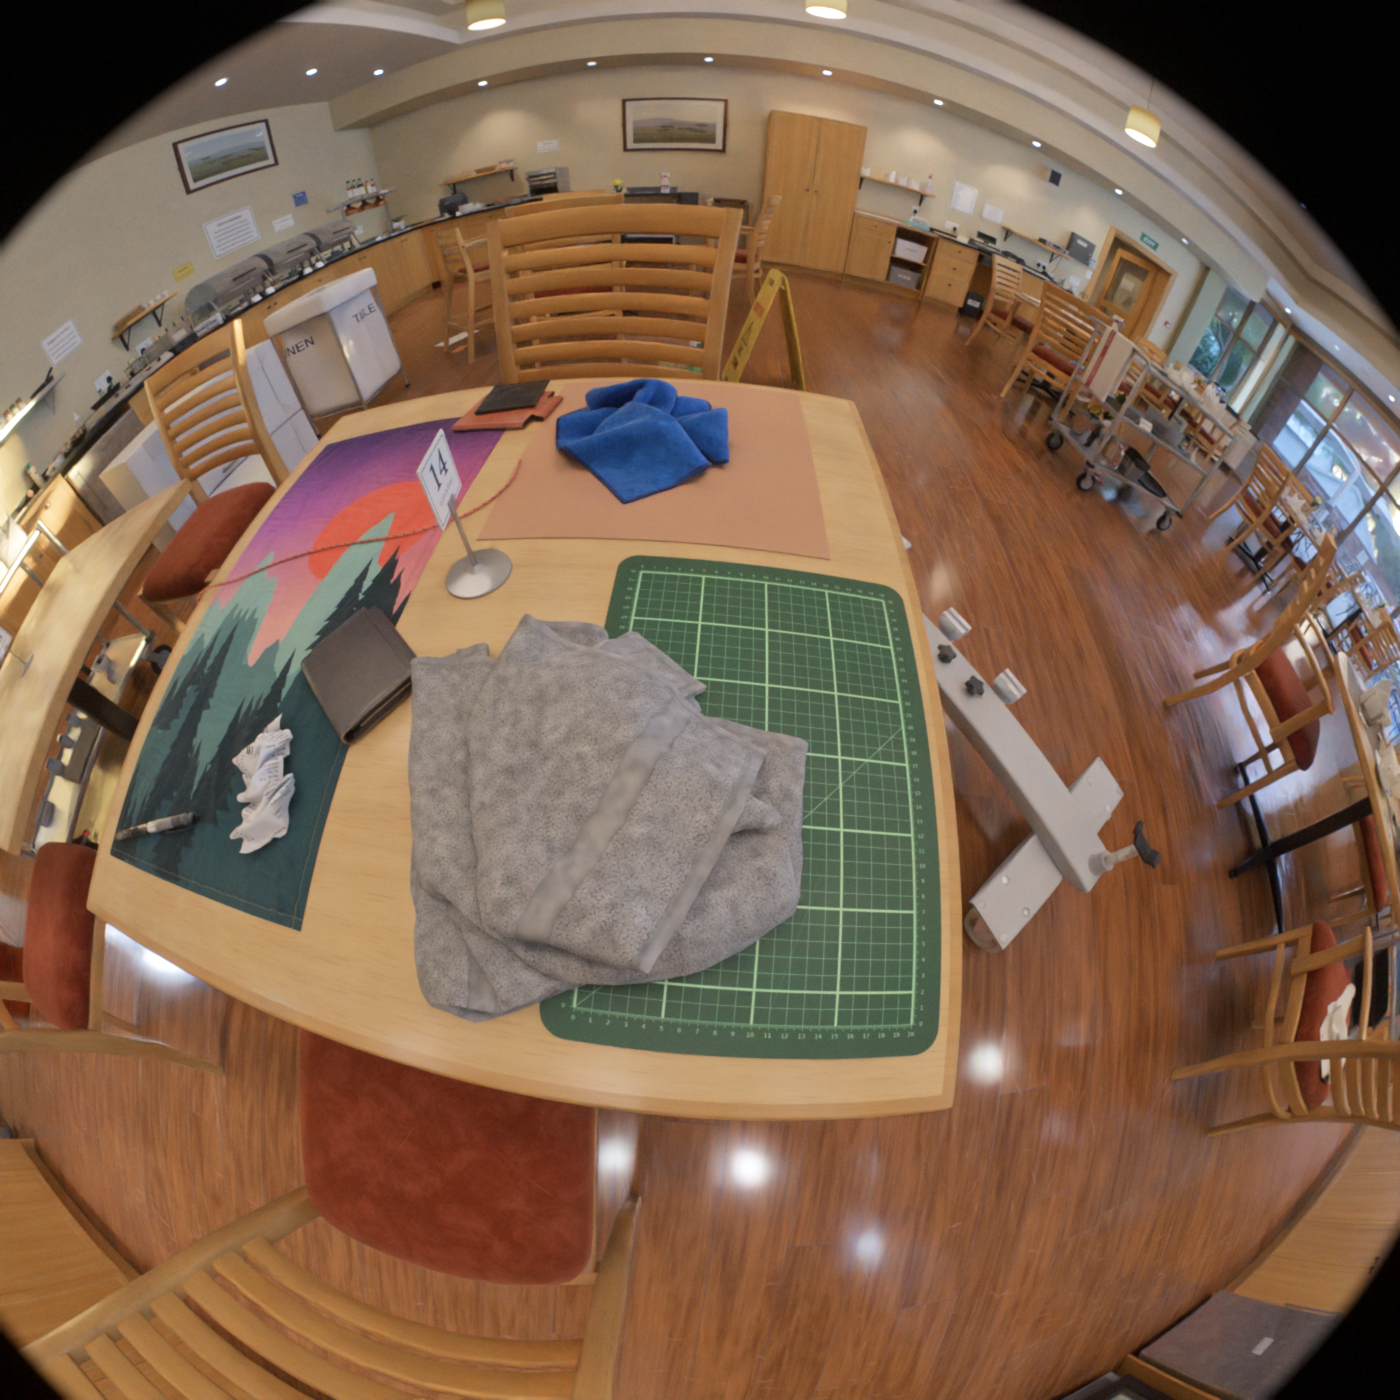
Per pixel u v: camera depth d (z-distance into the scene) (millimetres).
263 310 1558
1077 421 1534
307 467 486
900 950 271
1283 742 725
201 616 388
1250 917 904
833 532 403
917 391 1937
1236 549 1859
